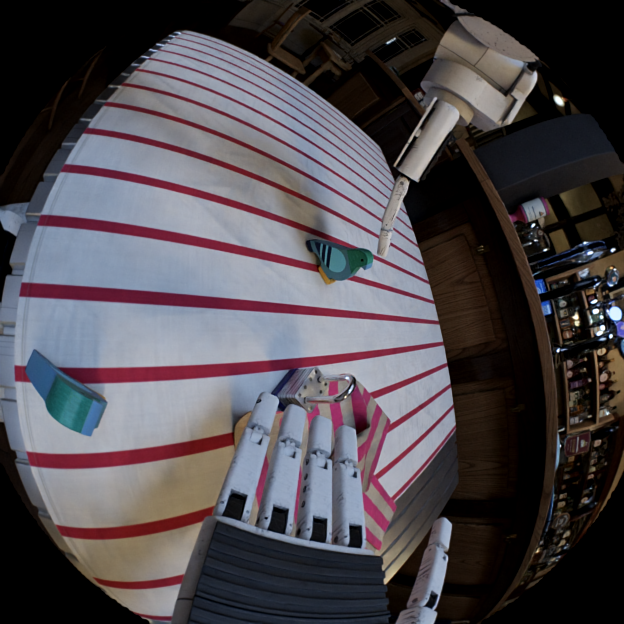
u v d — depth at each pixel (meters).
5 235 0.141
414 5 1.329
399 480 0.343
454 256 0.863
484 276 0.786
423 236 0.957
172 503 0.137
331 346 0.307
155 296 0.175
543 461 0.531
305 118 0.444
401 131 1.014
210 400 0.187
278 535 0.071
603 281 0.702
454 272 0.864
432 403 0.496
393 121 1.050
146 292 0.170
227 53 0.319
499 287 0.731
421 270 0.657
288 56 1.324
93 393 0.106
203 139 0.240
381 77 1.030
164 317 0.177
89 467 0.104
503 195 0.763
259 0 1.289
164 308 0.178
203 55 0.267
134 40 0.379
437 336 0.616
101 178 0.148
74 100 0.474
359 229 0.447
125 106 0.163
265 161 0.310
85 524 0.079
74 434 0.104
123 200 0.164
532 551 0.368
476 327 0.796
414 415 0.422
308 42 2.626
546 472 0.470
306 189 0.361
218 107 0.269
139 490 0.124
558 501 1.200
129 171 0.170
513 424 0.663
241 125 0.294
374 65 1.059
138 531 0.108
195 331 0.193
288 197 0.324
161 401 0.159
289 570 0.057
